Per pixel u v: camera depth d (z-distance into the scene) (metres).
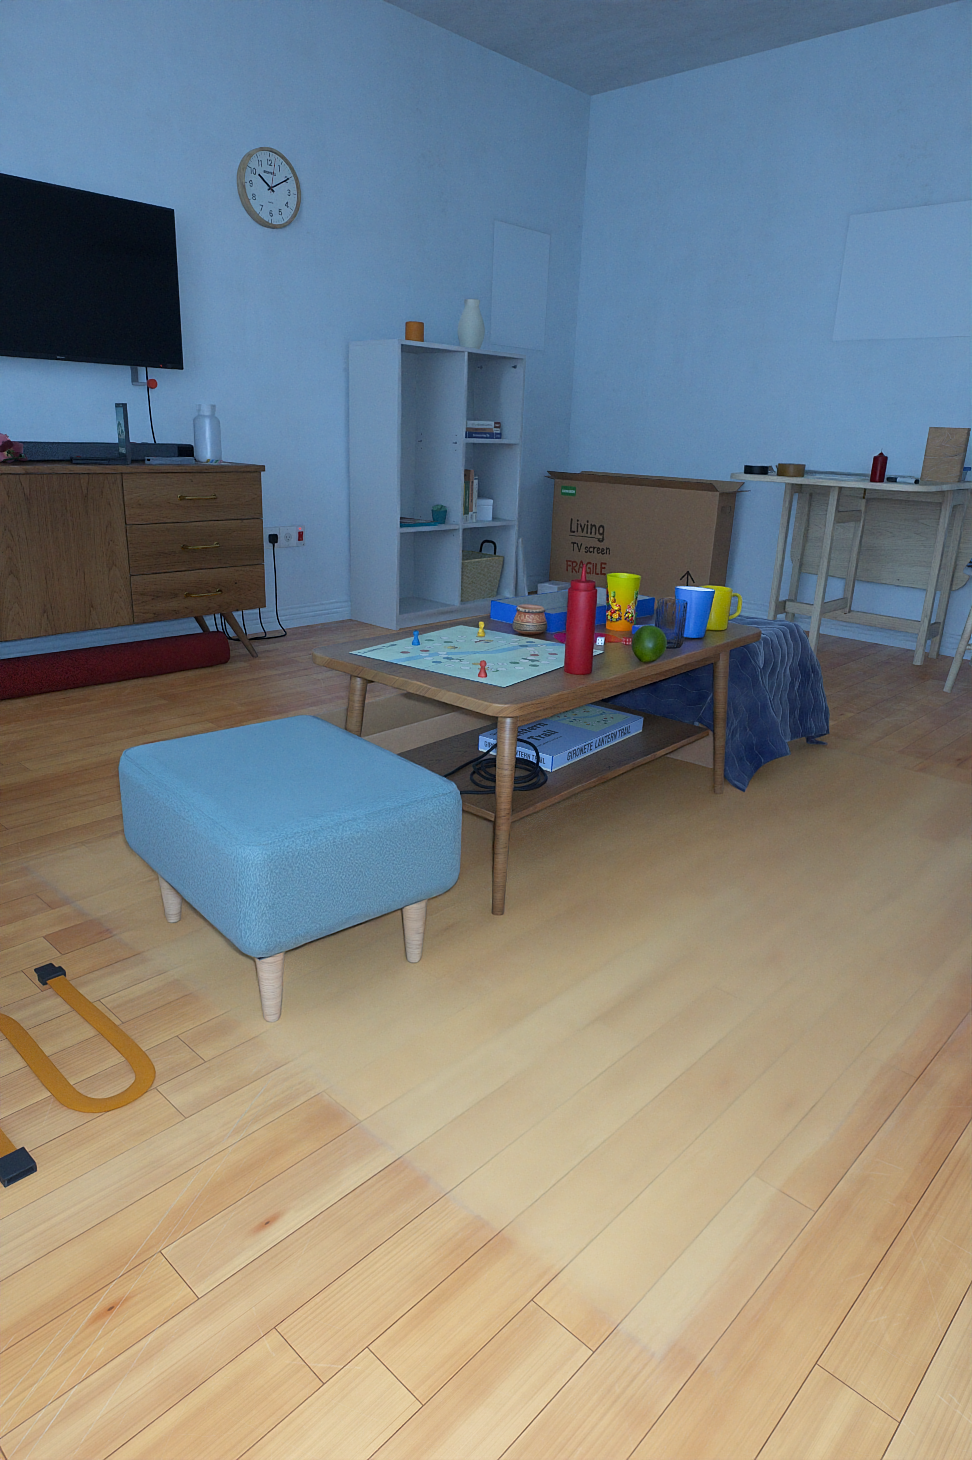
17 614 2.829
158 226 3.187
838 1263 1.029
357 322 3.986
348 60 3.663
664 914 1.765
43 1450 0.815
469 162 4.219
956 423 3.833
